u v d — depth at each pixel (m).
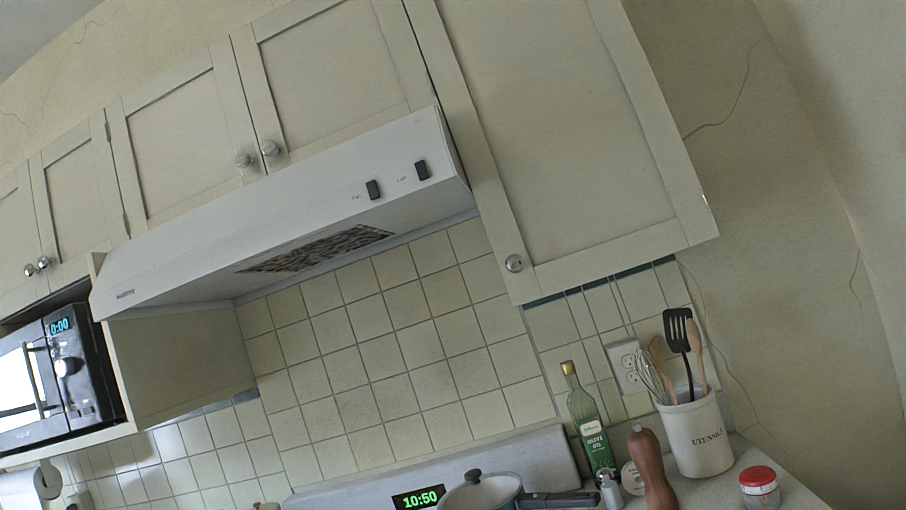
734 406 1.013
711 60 1.047
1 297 1.074
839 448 0.960
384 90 0.882
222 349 1.153
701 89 1.050
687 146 1.053
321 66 0.909
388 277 1.173
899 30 0.630
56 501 1.379
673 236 0.768
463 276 1.137
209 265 0.769
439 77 0.854
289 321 1.221
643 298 1.056
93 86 1.398
